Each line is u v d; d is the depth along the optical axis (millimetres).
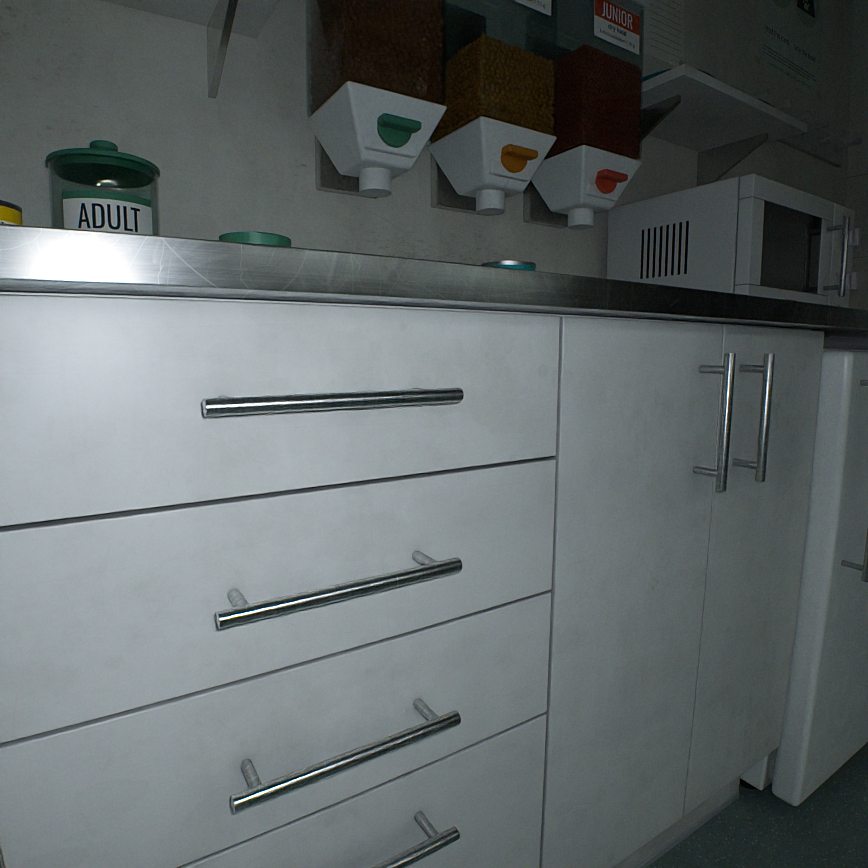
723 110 1283
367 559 489
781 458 853
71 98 799
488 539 559
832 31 1910
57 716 374
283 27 945
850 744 1074
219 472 415
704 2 1519
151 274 340
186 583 411
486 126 951
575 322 587
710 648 808
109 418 372
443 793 568
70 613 372
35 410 349
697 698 807
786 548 897
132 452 382
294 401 394
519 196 1253
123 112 837
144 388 381
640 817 768
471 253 1203
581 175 1104
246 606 397
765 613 886
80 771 385
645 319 676
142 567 393
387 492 492
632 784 746
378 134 870
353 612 488
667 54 1456
